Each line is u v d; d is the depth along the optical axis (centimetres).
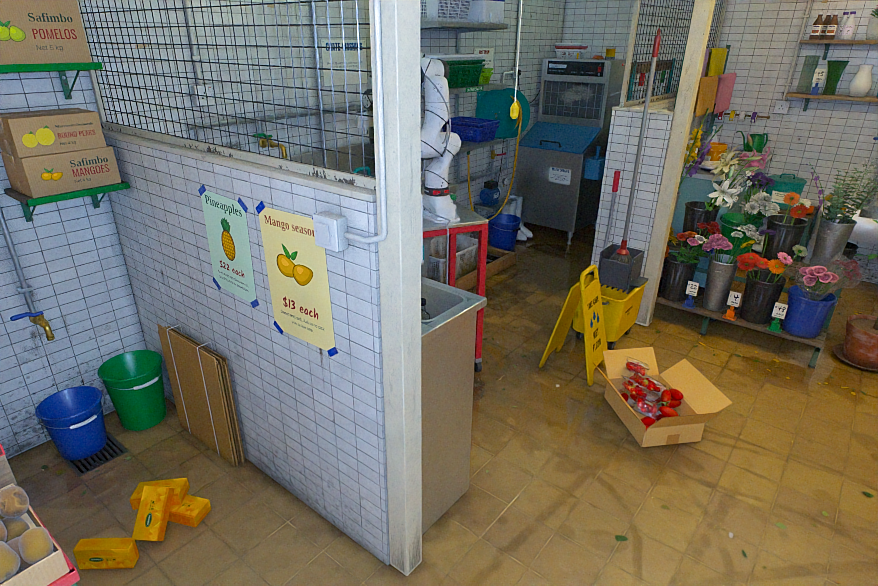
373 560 189.9
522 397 277.0
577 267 436.0
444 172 257.8
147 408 248.3
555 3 474.8
